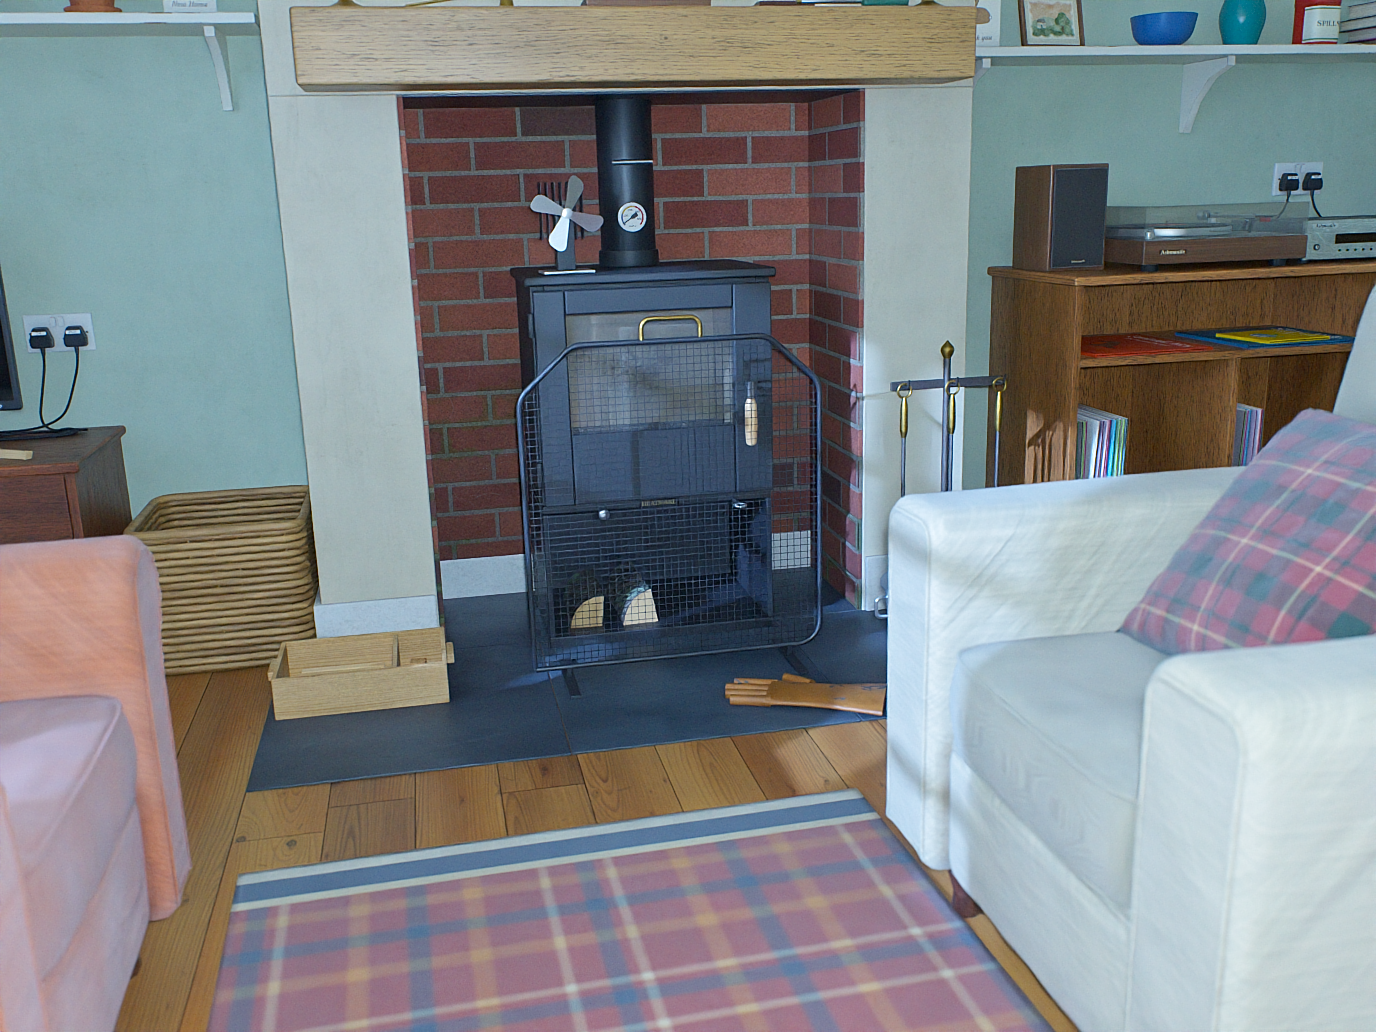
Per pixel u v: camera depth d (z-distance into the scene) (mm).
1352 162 3477
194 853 2006
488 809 2122
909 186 2826
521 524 3226
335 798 2177
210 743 2414
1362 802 995
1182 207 3405
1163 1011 1121
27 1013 1051
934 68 2603
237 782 2248
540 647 2861
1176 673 1066
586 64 2461
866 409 2932
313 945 1739
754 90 2715
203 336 2972
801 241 3200
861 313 2878
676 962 1676
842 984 1620
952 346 2747
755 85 2667
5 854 1030
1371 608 1279
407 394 2708
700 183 3113
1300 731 973
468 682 2666
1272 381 3543
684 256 3148
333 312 2637
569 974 1657
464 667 2752
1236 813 992
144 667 1551
